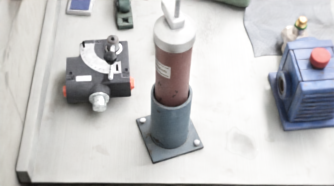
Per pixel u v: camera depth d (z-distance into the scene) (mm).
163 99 914
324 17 1266
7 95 905
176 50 793
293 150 1046
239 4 1251
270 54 1192
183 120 961
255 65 1174
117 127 1069
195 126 1074
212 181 1001
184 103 926
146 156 1030
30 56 1068
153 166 1018
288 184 1003
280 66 1099
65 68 1101
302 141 1059
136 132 1063
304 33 1144
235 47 1204
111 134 1058
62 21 1240
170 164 1021
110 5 1276
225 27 1241
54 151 1032
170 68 835
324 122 1073
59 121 1074
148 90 1126
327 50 1037
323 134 1070
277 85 1090
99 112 1089
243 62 1178
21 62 997
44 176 1000
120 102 1106
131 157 1028
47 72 1123
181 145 1038
